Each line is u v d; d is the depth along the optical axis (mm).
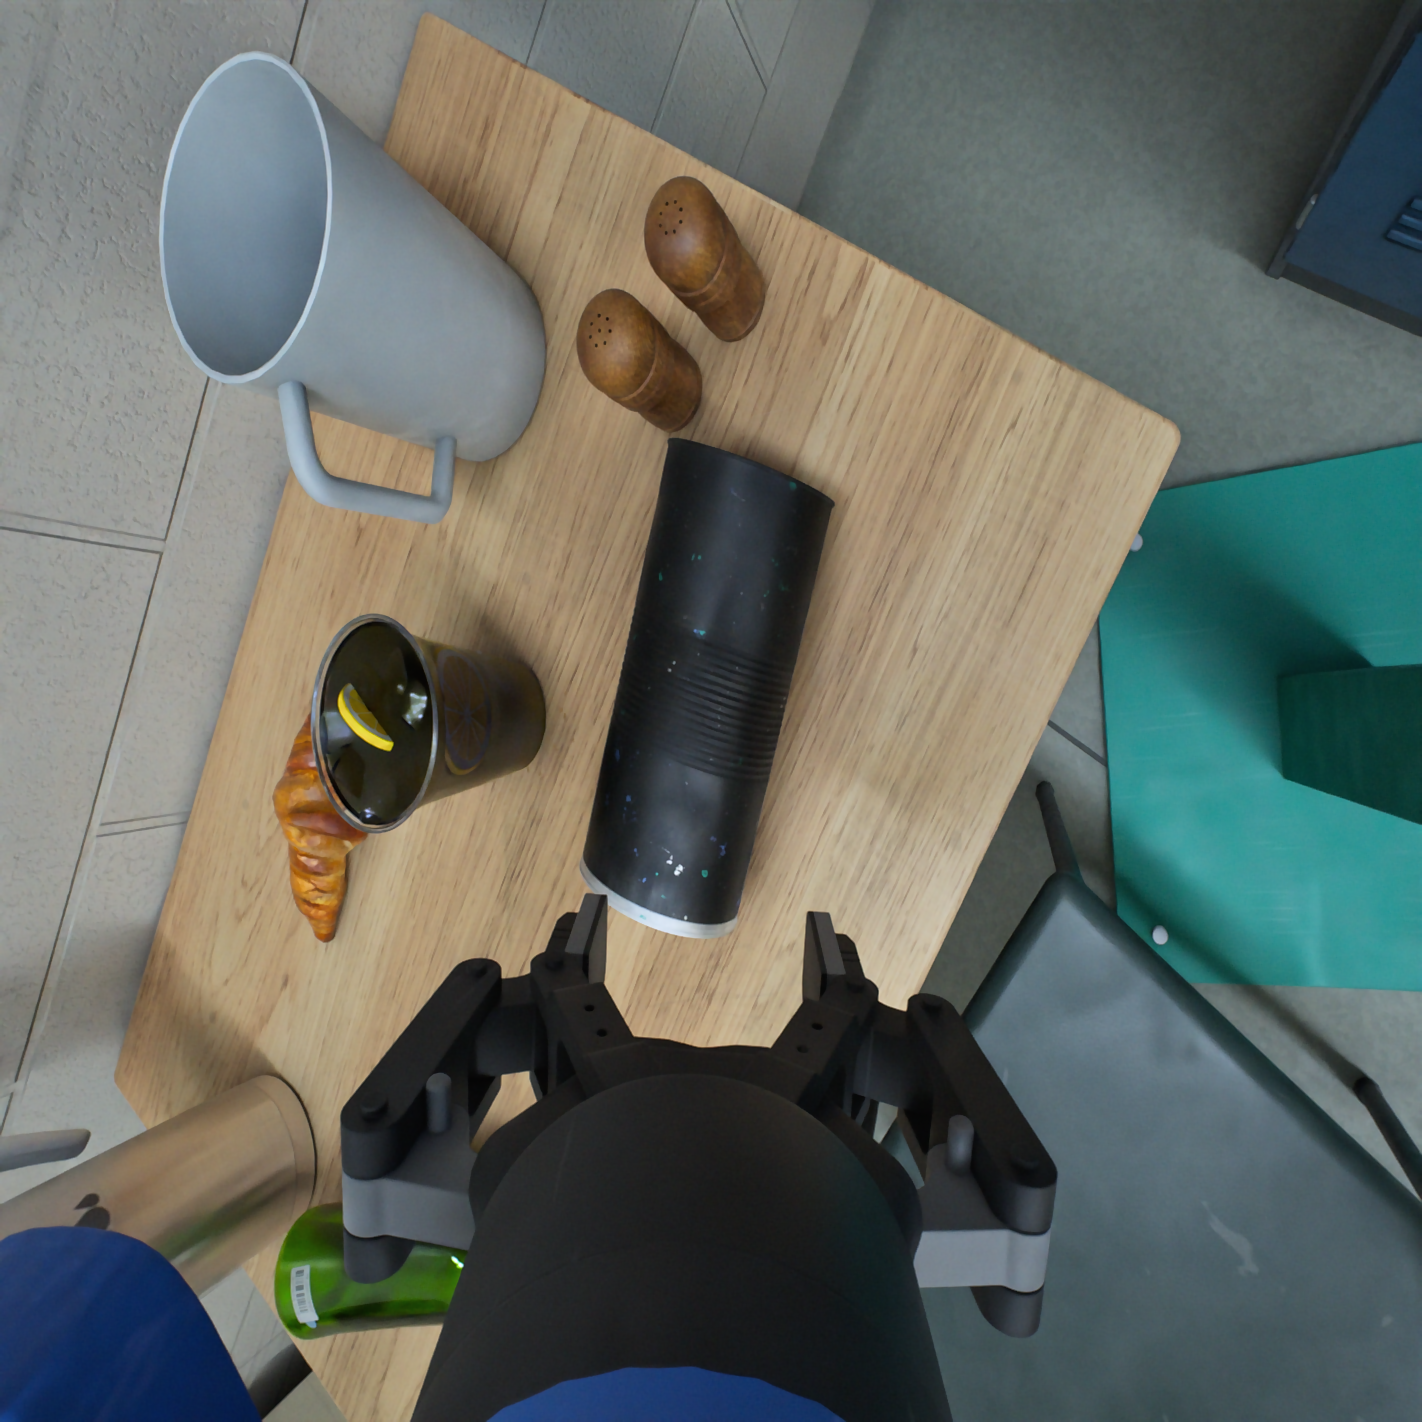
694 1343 81
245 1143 630
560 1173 108
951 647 474
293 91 428
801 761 510
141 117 508
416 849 632
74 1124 784
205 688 710
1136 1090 671
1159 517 1065
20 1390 66
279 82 423
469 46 601
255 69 416
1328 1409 626
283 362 409
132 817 700
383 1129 147
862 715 495
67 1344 69
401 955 640
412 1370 643
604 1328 83
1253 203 1030
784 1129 114
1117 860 1091
